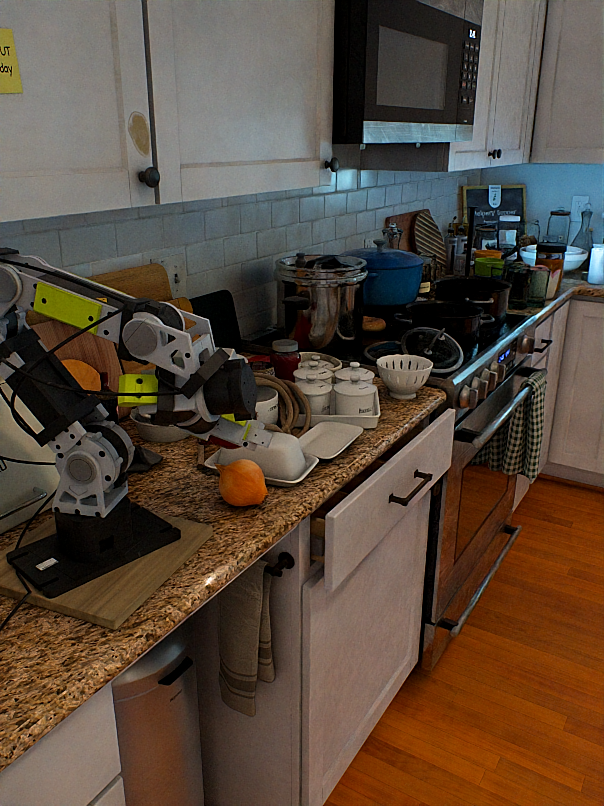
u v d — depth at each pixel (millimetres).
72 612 884
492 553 2369
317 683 1388
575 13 2834
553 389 2977
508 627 2268
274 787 1504
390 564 1645
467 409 1797
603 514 2947
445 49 1928
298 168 1540
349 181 2394
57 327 1384
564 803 1671
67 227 1432
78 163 1046
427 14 1771
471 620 2301
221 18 1251
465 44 2014
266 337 2023
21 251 1349
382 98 1687
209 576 975
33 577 923
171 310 872
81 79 1023
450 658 2133
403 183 2771
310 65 1516
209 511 1139
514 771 1755
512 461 2212
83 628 868
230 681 1350
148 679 1220
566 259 2945
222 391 847
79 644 841
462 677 2059
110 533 965
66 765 808
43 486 1122
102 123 1070
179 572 980
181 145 1225
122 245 1566
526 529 2833
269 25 1370
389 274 2118
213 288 1872
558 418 3051
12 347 888
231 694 1363
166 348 830
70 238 1441
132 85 1098
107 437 928
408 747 1823
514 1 2552
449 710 1940
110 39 1053
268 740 1466
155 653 1241
